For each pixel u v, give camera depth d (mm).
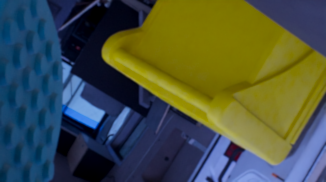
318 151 3193
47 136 84
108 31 6304
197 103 2620
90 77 6307
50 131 84
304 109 2960
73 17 4153
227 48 2792
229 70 2740
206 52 2849
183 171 5138
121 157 6914
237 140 2692
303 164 3186
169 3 3095
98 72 6320
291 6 1589
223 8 2894
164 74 2779
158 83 2791
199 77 2815
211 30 2882
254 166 3608
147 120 5129
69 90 14237
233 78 2712
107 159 6399
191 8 3002
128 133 7406
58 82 88
